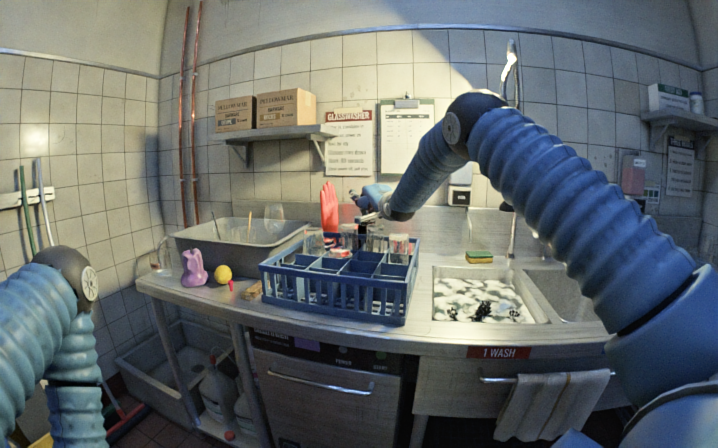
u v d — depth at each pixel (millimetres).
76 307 236
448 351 572
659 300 132
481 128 327
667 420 79
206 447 981
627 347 143
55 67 800
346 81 1183
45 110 802
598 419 943
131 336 1318
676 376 103
